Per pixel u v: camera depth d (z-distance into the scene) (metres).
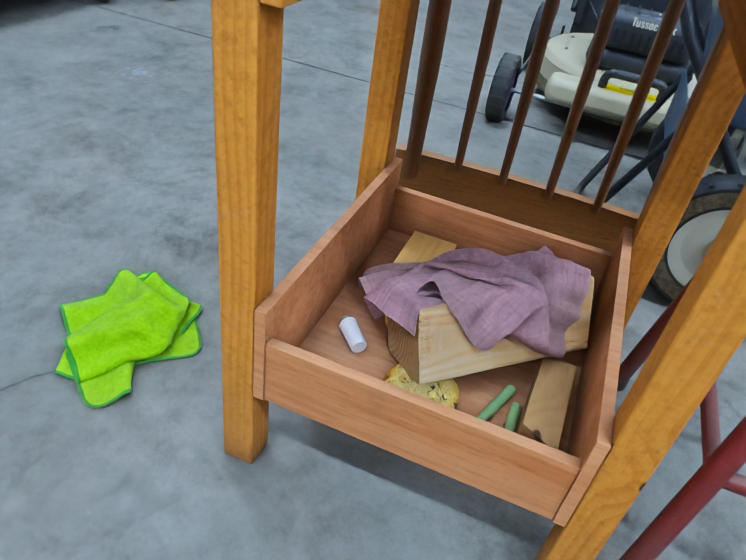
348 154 1.370
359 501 0.693
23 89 1.410
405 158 0.969
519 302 0.608
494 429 0.545
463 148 0.927
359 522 0.673
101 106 1.395
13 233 0.990
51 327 0.840
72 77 1.499
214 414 0.761
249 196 0.497
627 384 0.903
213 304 0.920
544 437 0.584
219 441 0.731
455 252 0.718
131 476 0.680
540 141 1.573
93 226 1.034
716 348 0.415
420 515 0.690
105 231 1.027
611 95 1.491
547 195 0.923
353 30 2.119
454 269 0.655
